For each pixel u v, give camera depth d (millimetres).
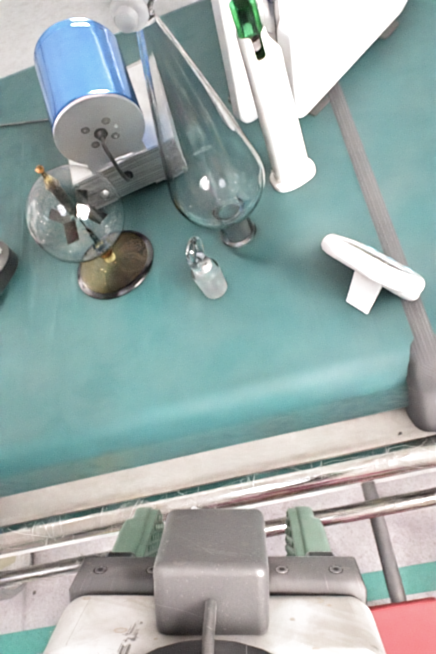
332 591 177
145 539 224
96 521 476
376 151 505
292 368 429
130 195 575
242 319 463
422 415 441
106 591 181
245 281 481
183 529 173
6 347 527
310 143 534
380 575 891
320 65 509
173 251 521
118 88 472
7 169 660
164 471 523
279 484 445
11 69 917
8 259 555
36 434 472
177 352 467
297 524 232
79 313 520
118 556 209
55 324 523
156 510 249
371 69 556
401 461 426
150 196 565
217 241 511
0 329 541
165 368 463
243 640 154
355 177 498
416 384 403
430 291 425
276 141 469
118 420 456
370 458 432
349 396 427
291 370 429
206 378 447
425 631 684
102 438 458
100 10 854
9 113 715
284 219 500
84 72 468
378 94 537
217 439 468
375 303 434
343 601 170
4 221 616
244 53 403
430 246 443
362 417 492
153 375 464
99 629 160
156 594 155
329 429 495
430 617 684
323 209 492
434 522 904
